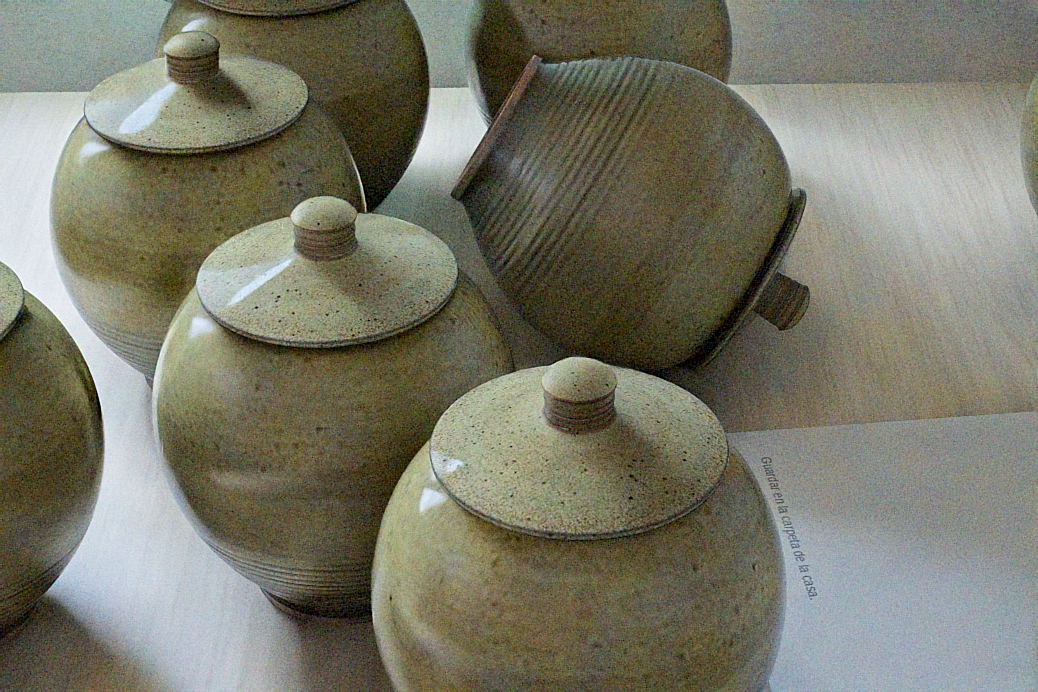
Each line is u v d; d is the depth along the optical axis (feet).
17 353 2.150
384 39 2.911
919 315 2.913
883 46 3.844
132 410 2.729
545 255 2.586
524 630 1.841
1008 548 2.456
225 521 2.189
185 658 2.304
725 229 2.560
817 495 2.546
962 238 3.100
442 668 1.891
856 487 2.559
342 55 2.866
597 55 2.690
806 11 3.806
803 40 3.837
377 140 2.931
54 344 2.206
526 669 1.848
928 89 3.547
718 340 2.666
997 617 2.348
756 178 2.592
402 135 2.970
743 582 1.898
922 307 2.931
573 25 2.948
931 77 3.878
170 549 2.473
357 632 2.339
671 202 2.536
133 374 2.803
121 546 2.479
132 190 2.501
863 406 2.719
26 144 3.402
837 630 2.332
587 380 1.888
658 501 1.859
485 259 2.703
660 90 2.593
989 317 2.906
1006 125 3.425
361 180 2.710
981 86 3.555
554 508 1.848
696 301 2.583
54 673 2.285
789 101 3.512
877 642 2.313
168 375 2.208
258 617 2.363
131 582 2.420
